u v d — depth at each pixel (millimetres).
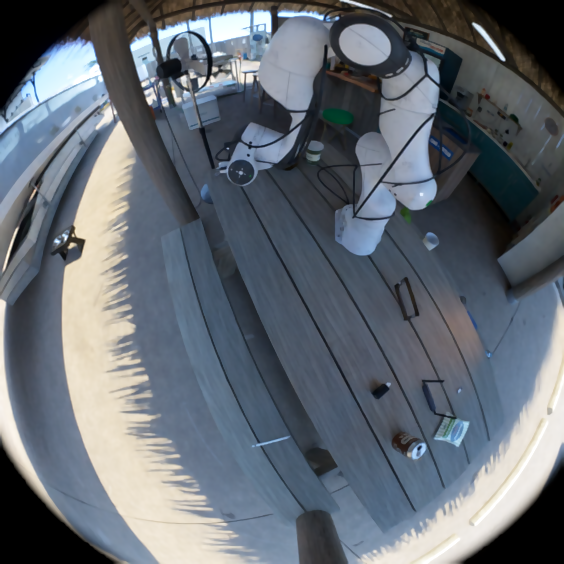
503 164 1523
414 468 384
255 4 1583
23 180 671
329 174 876
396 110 242
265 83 261
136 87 477
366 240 632
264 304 621
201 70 736
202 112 2330
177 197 1191
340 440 454
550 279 778
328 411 493
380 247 713
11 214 626
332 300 629
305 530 375
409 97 203
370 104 1643
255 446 663
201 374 792
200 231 1097
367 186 484
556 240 697
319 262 683
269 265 676
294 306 620
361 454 430
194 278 978
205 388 767
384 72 163
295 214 767
